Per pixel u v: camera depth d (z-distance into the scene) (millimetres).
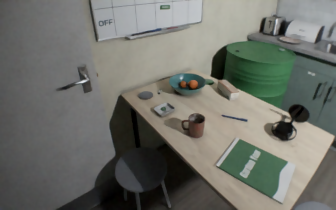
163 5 1218
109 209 1280
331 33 1772
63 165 1005
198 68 1716
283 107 1935
